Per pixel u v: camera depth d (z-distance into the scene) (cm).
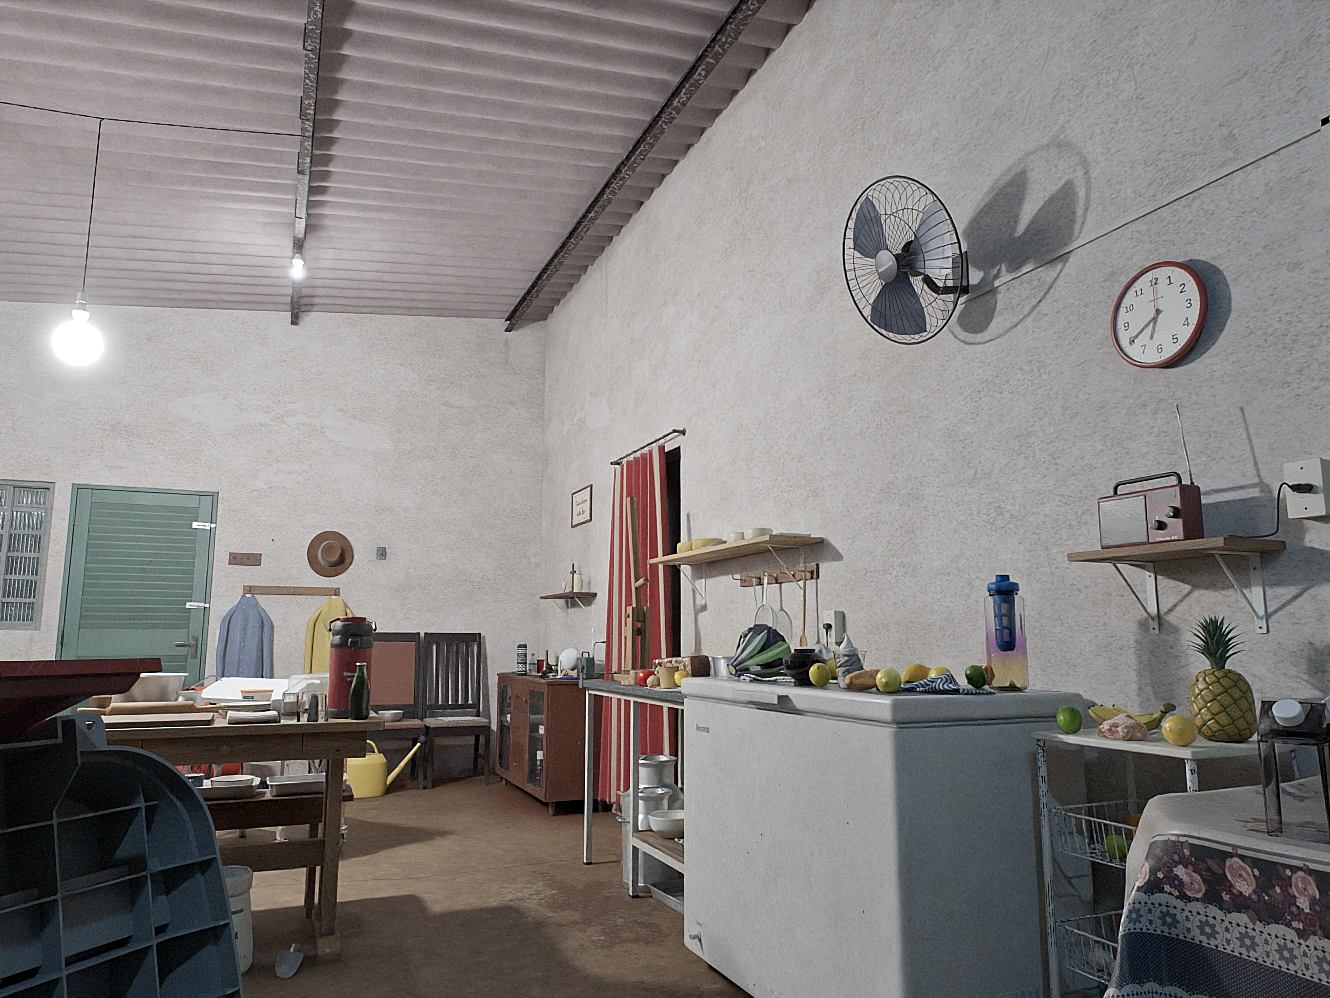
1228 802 135.5
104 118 392.3
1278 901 104.9
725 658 362.5
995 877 205.3
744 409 423.1
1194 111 217.5
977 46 289.8
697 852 286.9
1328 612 183.1
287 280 630.3
